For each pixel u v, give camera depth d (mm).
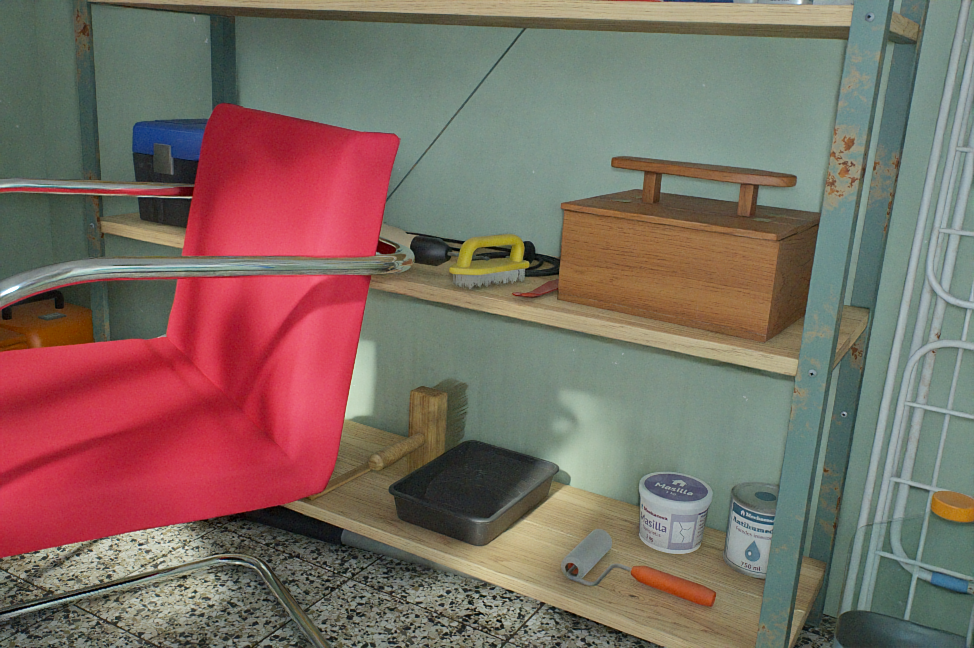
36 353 1242
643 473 1677
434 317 1842
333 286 1006
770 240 1162
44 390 1106
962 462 1403
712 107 1482
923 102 1331
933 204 1351
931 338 1296
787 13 1057
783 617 1203
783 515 1175
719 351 1178
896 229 1383
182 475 967
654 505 1503
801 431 1141
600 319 1257
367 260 976
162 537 1674
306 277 1013
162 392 1132
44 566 1563
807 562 1516
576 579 1387
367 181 995
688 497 1505
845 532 1513
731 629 1320
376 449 1849
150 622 1429
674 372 1608
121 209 2244
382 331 1917
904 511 1331
